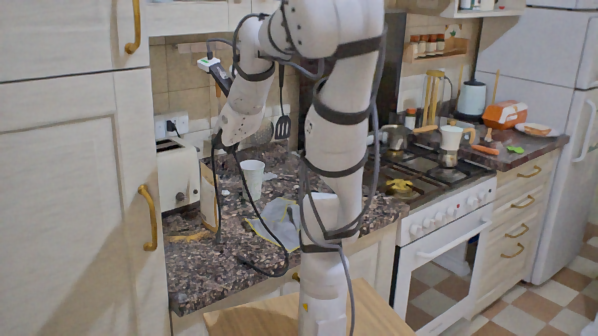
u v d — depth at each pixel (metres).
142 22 0.866
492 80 2.566
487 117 2.339
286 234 1.342
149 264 1.022
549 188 2.451
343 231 0.839
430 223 1.648
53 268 0.890
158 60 1.519
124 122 0.898
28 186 0.821
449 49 2.378
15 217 0.821
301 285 0.929
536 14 2.323
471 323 2.381
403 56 2.238
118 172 0.924
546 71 2.344
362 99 0.649
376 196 1.590
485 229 1.996
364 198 1.574
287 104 1.914
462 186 1.794
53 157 0.834
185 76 1.595
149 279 1.033
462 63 2.638
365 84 0.635
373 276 1.607
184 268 1.176
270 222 1.347
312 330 0.934
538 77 2.379
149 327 1.068
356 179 0.761
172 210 1.407
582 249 3.065
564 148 2.354
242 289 1.164
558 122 2.350
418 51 2.298
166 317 1.091
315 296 0.906
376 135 0.696
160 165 1.344
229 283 1.131
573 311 2.483
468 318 2.164
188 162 1.400
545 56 2.333
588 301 2.562
